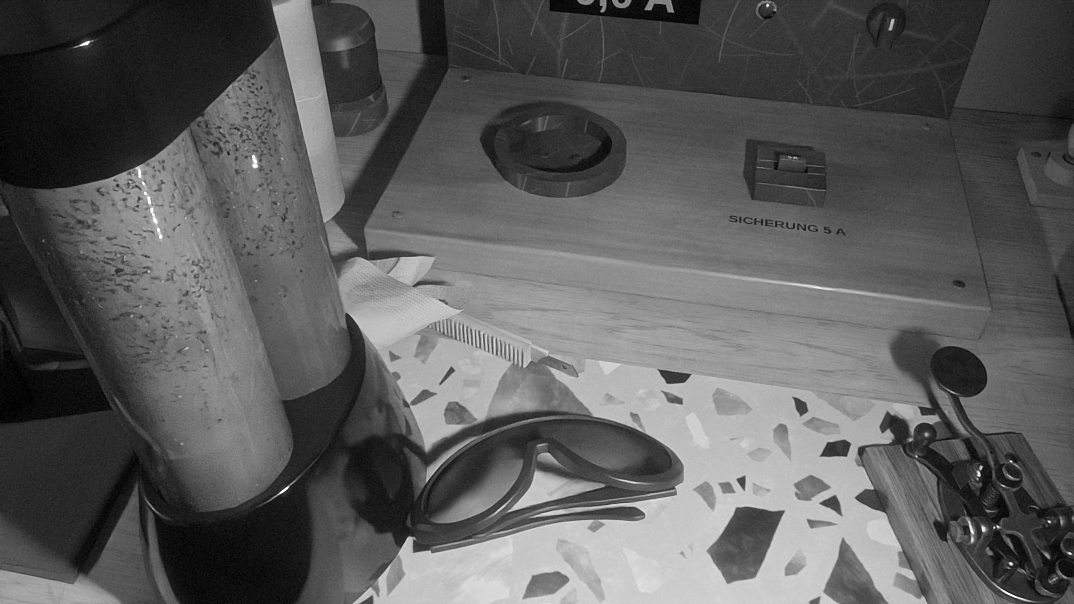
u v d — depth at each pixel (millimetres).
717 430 551
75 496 513
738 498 516
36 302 632
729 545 494
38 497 512
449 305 599
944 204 668
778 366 591
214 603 429
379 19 875
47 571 481
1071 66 780
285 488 420
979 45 783
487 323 594
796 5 711
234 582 422
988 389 578
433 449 540
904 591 475
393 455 481
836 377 585
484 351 597
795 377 585
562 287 645
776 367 591
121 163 294
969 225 650
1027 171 731
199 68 315
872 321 613
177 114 308
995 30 772
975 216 706
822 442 544
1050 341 609
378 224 648
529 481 475
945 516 489
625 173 694
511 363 590
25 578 480
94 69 273
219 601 428
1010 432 553
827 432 550
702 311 628
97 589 475
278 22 584
